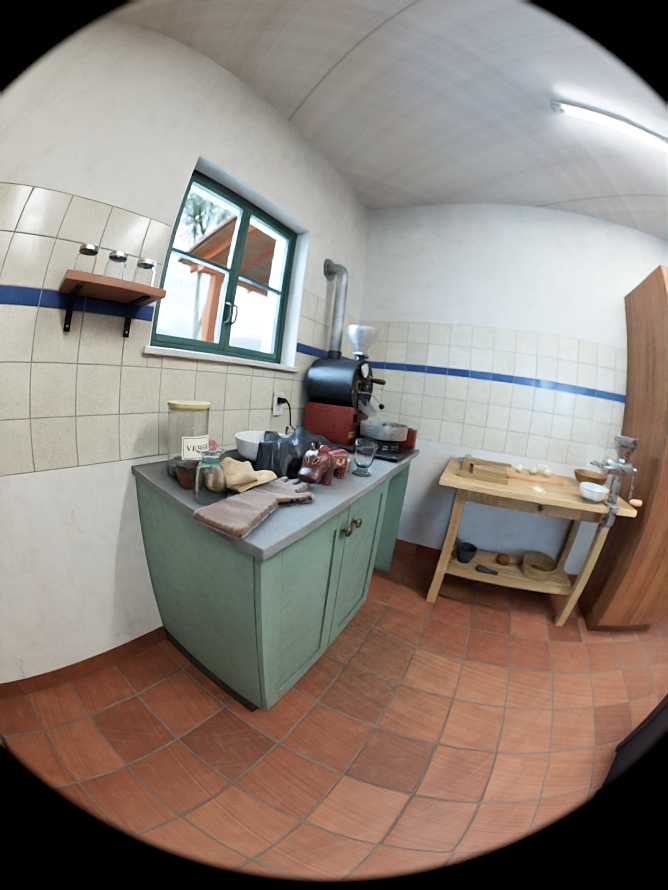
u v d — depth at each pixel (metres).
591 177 0.743
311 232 1.418
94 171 0.424
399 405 1.979
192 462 0.750
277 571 0.574
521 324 1.518
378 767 0.421
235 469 0.746
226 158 0.817
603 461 0.908
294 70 0.612
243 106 0.747
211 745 0.444
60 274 0.477
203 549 0.620
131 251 0.654
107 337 0.665
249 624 0.561
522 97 0.473
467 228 1.617
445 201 1.637
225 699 0.676
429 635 1.130
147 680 0.637
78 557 0.607
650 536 0.682
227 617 0.605
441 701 0.706
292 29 0.331
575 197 1.002
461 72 0.473
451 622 1.213
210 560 0.609
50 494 0.540
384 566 1.735
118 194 0.534
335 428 1.461
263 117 0.867
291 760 0.447
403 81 0.635
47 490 0.532
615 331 1.158
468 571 1.407
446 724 0.580
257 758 0.434
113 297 0.611
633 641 0.567
